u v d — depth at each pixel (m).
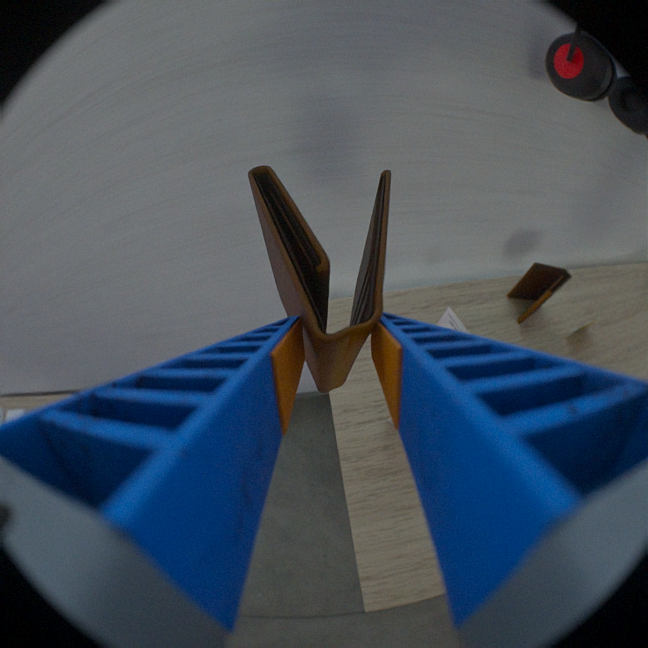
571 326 0.403
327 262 0.083
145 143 0.190
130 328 0.494
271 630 0.741
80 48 0.077
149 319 0.478
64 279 0.313
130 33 0.090
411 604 0.786
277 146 0.234
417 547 0.273
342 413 0.372
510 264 0.490
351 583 0.874
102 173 0.198
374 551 0.277
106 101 0.134
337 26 0.129
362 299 0.105
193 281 0.405
